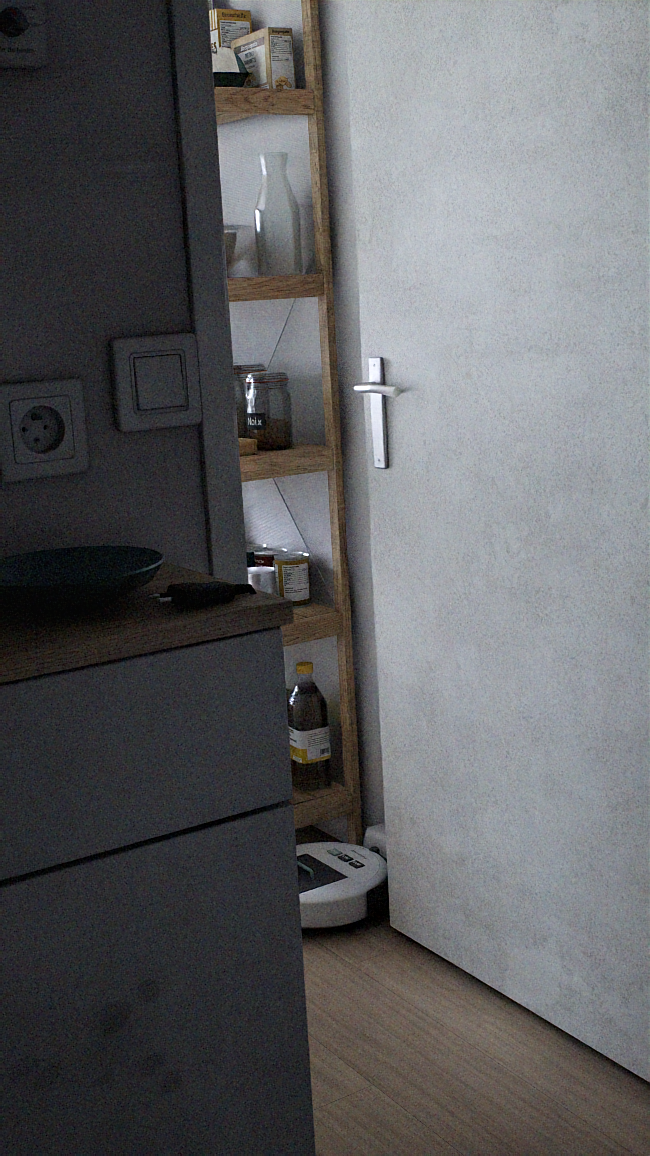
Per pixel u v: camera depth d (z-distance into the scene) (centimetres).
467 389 220.4
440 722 241.4
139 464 121.2
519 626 218.9
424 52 216.1
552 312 201.1
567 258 196.8
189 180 119.1
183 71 117.4
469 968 245.9
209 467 124.2
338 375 284.3
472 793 236.7
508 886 232.3
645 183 182.3
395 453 239.9
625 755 203.0
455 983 246.0
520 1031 229.1
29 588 96.7
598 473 198.4
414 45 217.9
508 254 207.2
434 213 220.4
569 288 197.4
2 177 111.0
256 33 273.2
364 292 240.0
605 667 203.6
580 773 212.2
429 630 239.7
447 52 211.5
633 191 184.3
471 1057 222.3
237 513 126.5
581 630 206.8
